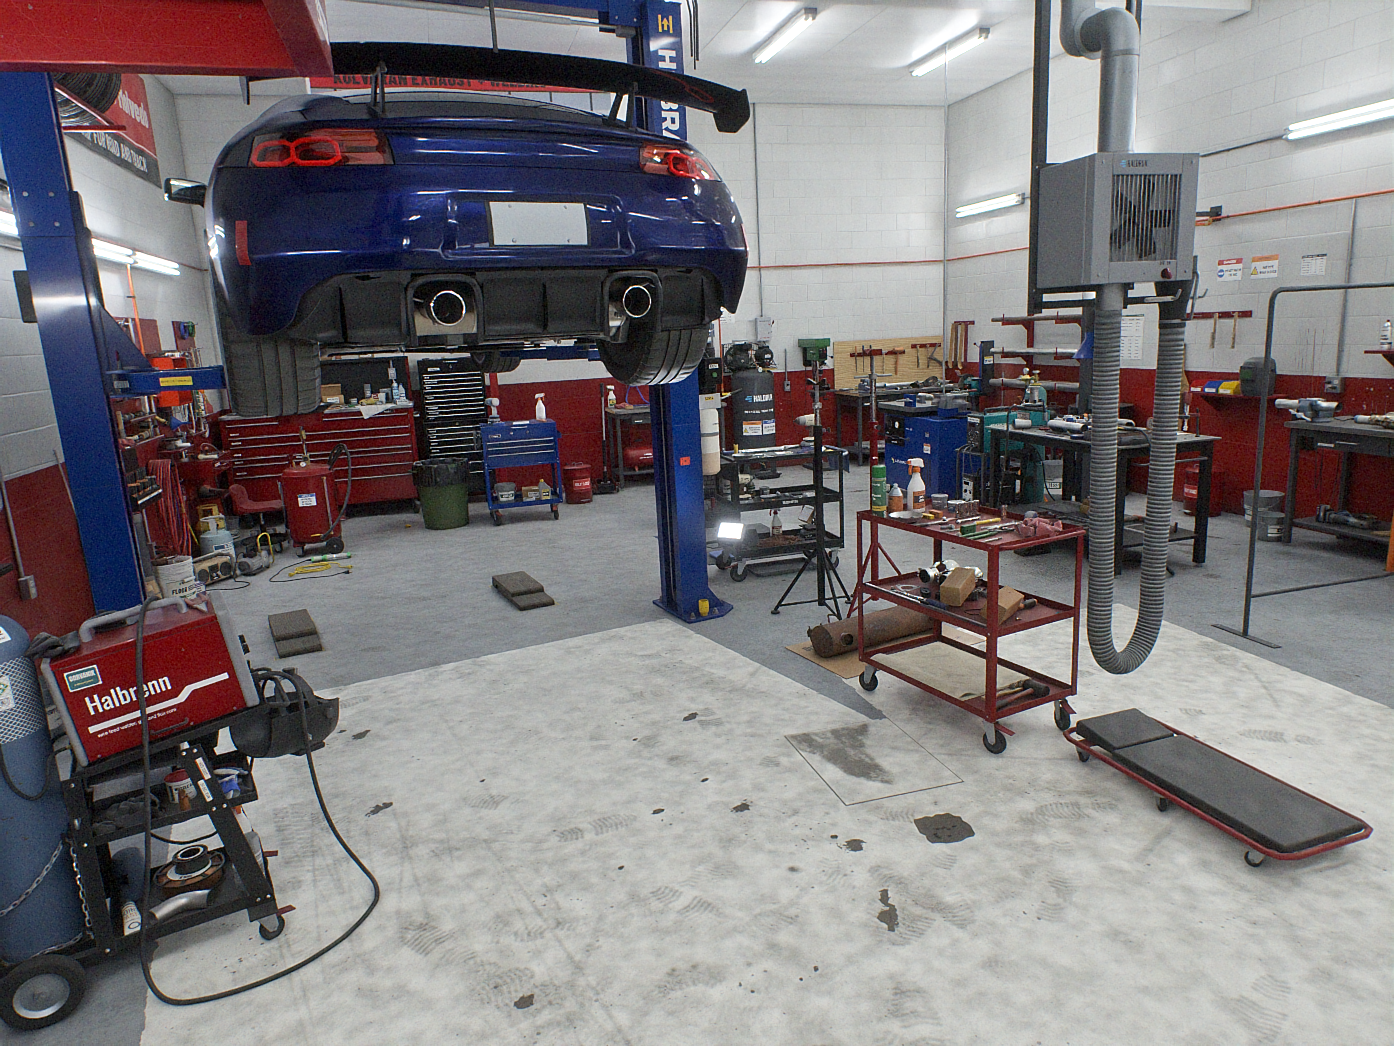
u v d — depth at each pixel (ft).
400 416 30.382
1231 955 8.187
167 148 27.581
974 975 8.105
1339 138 21.044
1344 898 8.878
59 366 12.907
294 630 18.175
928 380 36.365
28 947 8.265
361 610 20.174
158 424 23.564
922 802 11.025
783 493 22.105
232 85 28.344
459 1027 7.807
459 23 23.832
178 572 20.384
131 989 8.486
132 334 22.102
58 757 13.516
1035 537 11.757
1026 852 9.900
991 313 34.837
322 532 25.482
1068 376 30.967
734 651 16.448
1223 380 24.719
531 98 28.422
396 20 23.368
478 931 9.057
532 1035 7.676
